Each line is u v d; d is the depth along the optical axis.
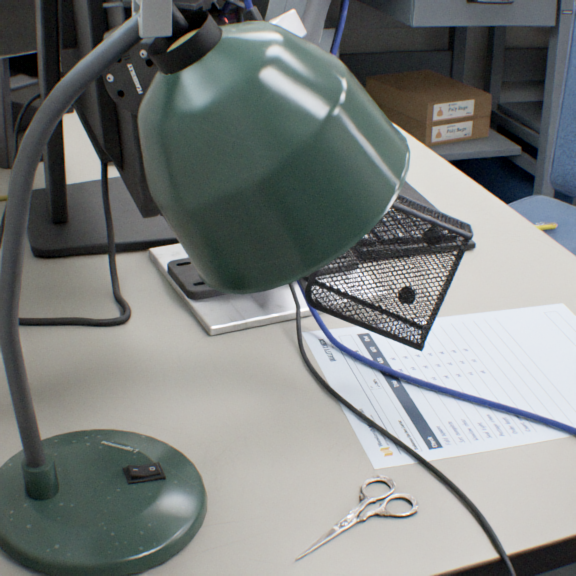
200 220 0.573
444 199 1.245
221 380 0.858
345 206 0.568
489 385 0.857
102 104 0.933
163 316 0.957
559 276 1.056
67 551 0.627
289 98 0.549
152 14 0.542
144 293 0.999
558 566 0.686
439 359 0.895
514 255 1.101
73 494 0.673
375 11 3.308
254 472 0.743
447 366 0.885
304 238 0.568
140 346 0.905
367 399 0.835
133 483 0.687
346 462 0.757
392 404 0.829
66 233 1.092
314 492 0.723
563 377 0.870
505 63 3.448
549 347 0.917
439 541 0.674
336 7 3.256
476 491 0.725
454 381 0.862
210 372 0.869
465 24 2.603
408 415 0.814
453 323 0.956
